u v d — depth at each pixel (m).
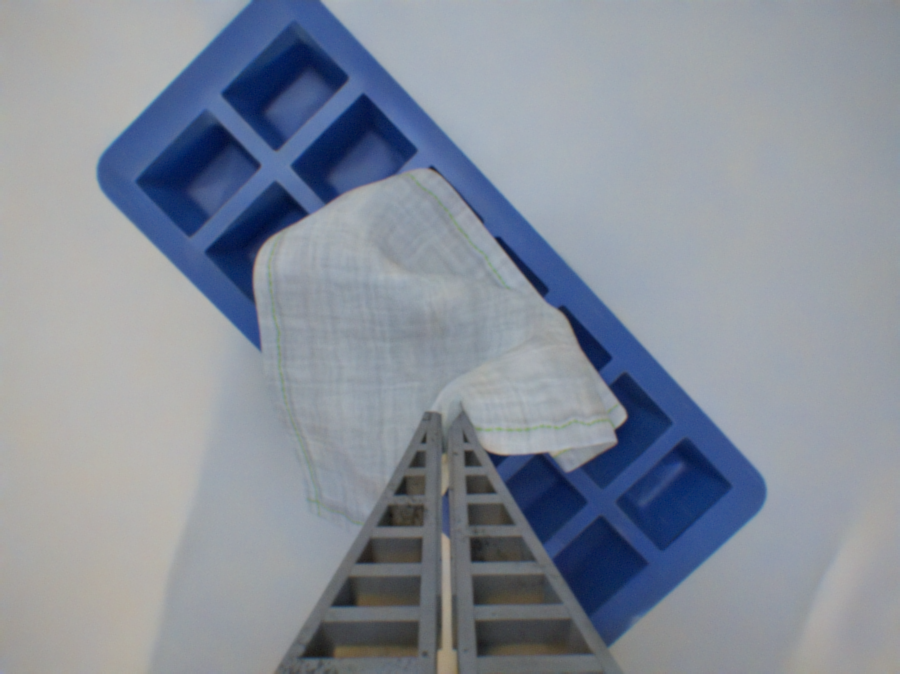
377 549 0.143
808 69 0.268
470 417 0.190
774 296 0.278
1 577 0.283
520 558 0.144
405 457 0.171
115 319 0.272
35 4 0.258
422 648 0.113
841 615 0.294
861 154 0.272
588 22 0.264
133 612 0.286
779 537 0.289
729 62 0.267
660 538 0.261
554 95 0.267
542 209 0.271
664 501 0.277
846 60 0.268
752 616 0.293
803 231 0.275
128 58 0.261
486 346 0.241
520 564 0.133
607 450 0.271
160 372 0.275
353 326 0.230
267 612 0.287
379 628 0.120
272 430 0.278
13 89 0.261
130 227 0.268
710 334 0.279
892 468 0.287
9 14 0.258
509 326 0.240
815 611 0.293
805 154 0.271
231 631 0.288
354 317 0.228
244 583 0.285
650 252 0.274
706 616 0.292
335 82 0.259
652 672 0.294
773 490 0.287
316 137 0.235
